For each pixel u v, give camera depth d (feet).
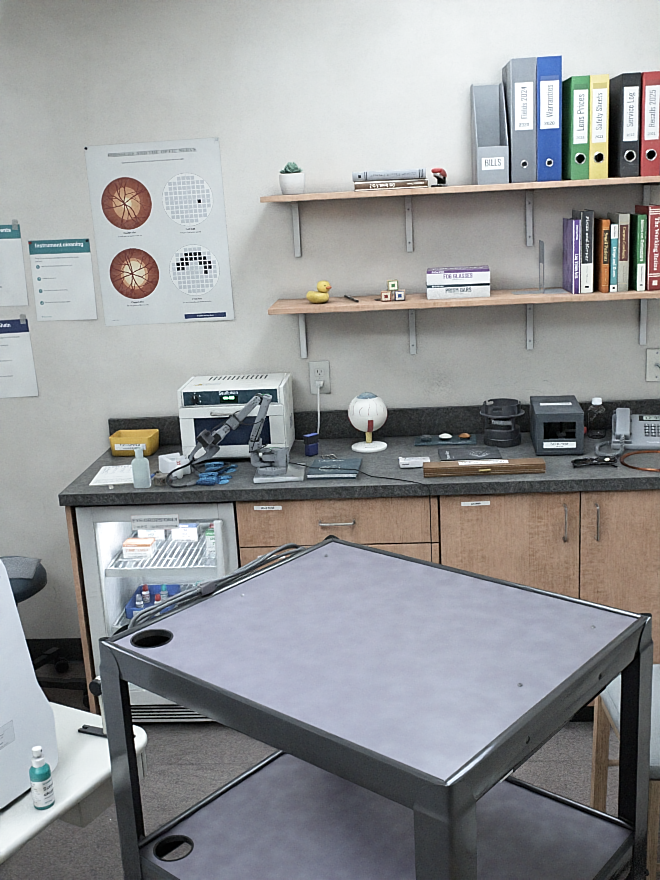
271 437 10.601
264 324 11.300
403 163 10.759
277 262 11.115
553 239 10.854
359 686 4.539
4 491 12.020
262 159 10.846
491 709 4.286
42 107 10.863
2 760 5.626
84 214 11.123
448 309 11.120
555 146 9.793
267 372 11.437
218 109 10.746
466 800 3.819
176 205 11.024
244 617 5.332
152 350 11.462
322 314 11.227
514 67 9.636
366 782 4.010
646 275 10.213
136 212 11.072
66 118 10.875
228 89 10.687
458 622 5.141
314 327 11.270
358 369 11.358
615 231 10.106
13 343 11.547
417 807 3.837
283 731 4.283
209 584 5.592
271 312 10.368
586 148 9.789
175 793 9.679
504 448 10.734
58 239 11.213
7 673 5.610
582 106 9.693
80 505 9.942
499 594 5.460
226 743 10.505
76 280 11.312
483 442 11.021
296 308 10.340
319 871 5.200
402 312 11.162
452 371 11.292
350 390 11.425
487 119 10.549
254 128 10.770
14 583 10.726
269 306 11.244
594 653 4.738
